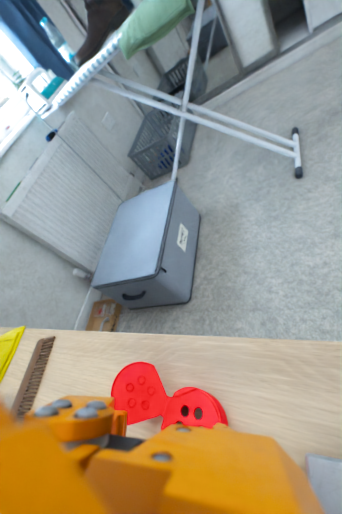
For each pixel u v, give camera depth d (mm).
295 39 1764
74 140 1563
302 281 929
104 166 1735
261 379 170
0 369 378
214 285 1154
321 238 974
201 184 1642
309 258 960
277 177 1280
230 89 1974
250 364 179
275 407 157
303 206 1098
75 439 56
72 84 1071
